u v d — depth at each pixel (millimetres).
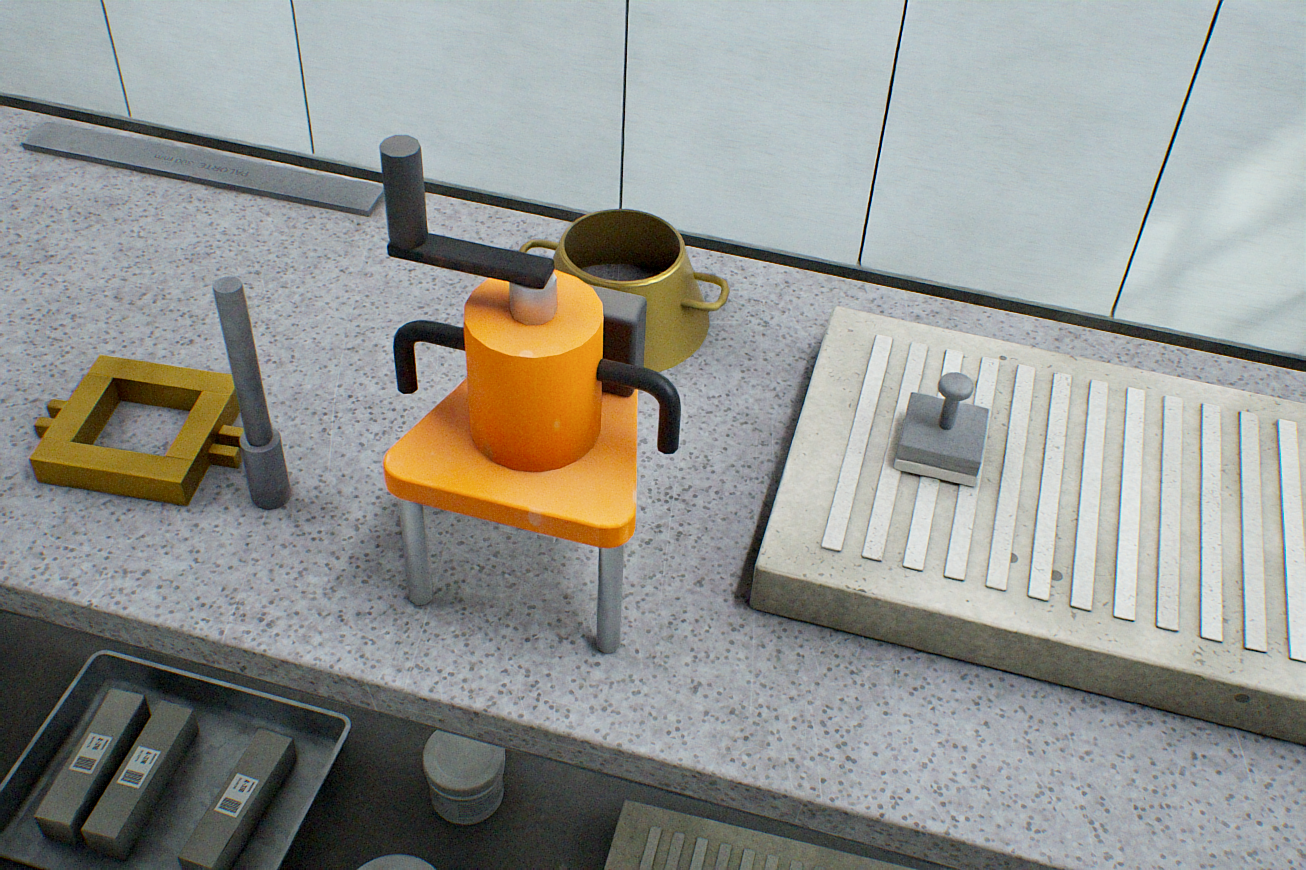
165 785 1493
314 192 1125
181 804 1488
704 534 893
